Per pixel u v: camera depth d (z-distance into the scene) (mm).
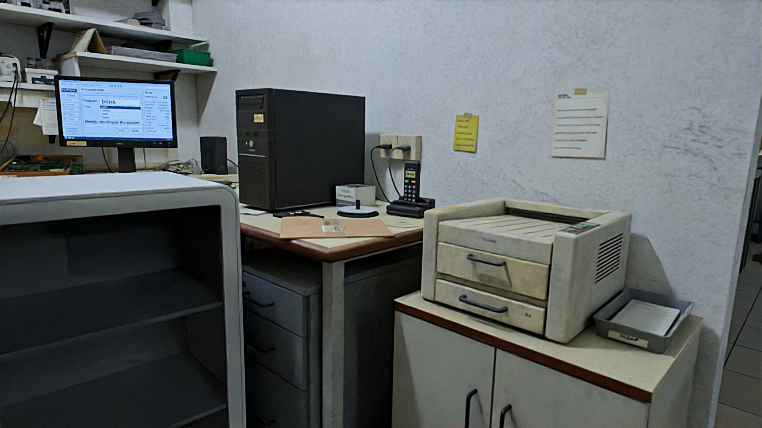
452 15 1462
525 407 931
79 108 2017
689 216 1090
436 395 1089
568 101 1248
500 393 967
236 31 2317
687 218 1094
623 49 1144
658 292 1154
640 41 1118
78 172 2059
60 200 875
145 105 2065
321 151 1520
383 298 1371
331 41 1855
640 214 1161
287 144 1421
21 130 2250
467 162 1486
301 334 1181
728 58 1009
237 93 1455
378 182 1600
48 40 2173
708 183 1058
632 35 1128
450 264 1068
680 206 1100
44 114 2009
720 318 1073
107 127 2048
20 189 931
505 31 1348
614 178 1192
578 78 1224
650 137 1126
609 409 818
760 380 1987
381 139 1690
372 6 1685
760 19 967
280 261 1378
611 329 945
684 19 1054
